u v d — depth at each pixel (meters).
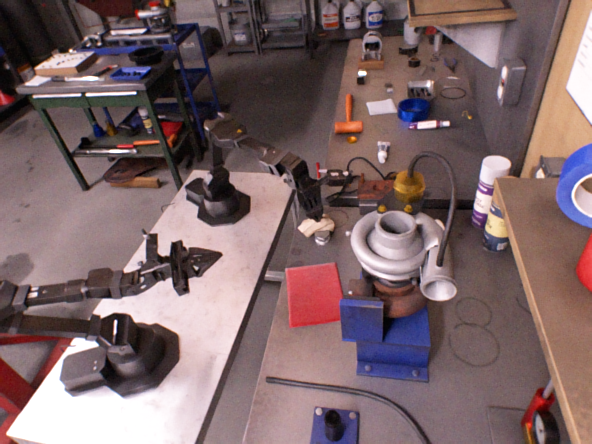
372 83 2.011
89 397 1.082
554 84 0.991
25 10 4.536
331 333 0.996
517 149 1.178
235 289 1.297
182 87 3.260
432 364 0.909
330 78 4.287
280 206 1.581
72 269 2.578
